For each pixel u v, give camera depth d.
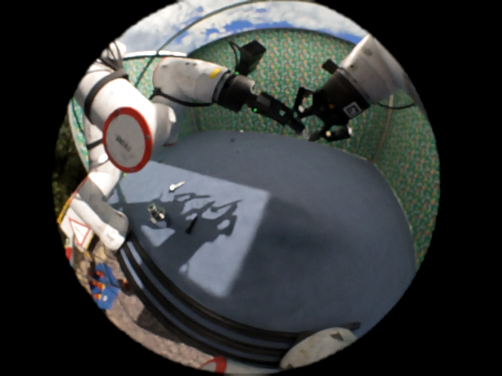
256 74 0.554
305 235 0.228
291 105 0.637
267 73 0.530
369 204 0.254
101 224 0.099
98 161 0.110
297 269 0.168
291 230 0.244
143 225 0.241
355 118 0.445
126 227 0.191
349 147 0.602
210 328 0.066
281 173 0.423
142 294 0.077
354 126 0.485
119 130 0.050
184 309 0.092
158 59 0.295
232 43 0.079
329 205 0.287
